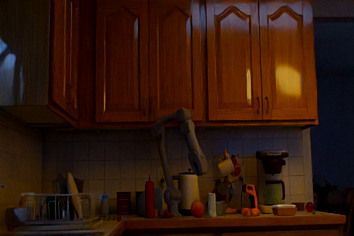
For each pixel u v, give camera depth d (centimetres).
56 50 214.6
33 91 205.0
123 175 309.3
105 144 311.3
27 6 209.6
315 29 482.7
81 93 285.1
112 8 290.4
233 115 285.4
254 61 290.1
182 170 311.4
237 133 316.1
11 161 240.9
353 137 686.7
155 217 263.3
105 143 311.4
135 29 289.9
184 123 262.0
